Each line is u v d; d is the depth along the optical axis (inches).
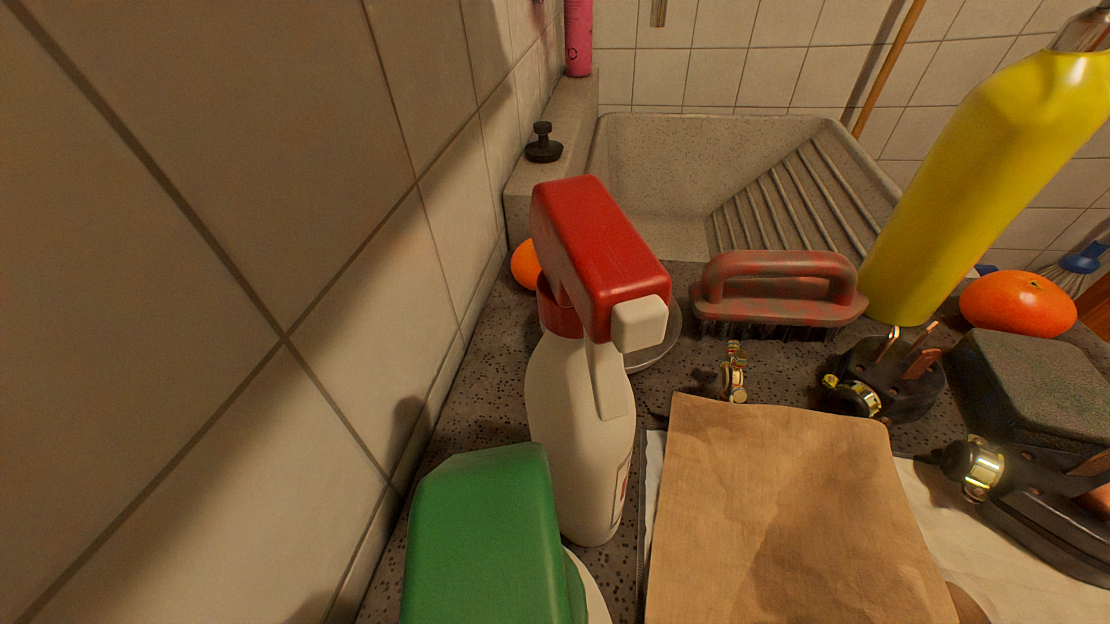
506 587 2.35
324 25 7.99
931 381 12.68
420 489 2.80
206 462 6.32
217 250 6.20
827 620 9.10
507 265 19.77
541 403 7.87
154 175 5.38
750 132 36.00
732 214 38.00
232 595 7.02
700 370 14.98
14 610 4.66
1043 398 12.41
